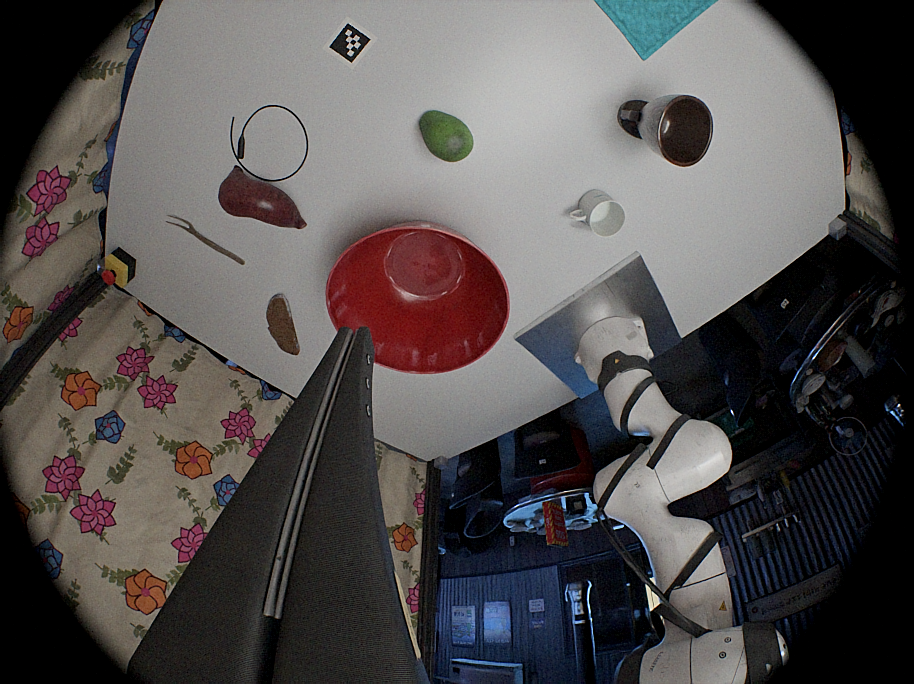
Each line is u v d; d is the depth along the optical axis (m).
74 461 0.371
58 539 0.261
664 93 0.335
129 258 0.530
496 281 0.487
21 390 0.309
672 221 0.490
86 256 0.454
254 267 0.585
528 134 0.414
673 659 0.198
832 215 0.390
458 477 2.374
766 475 1.763
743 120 0.328
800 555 1.303
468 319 0.589
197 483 0.582
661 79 0.321
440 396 0.869
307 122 0.397
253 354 0.772
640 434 0.518
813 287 0.746
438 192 0.488
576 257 0.563
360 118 0.400
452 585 3.820
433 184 0.478
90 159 0.321
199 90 0.328
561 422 1.935
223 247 0.547
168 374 0.648
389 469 1.054
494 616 3.095
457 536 3.856
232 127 0.383
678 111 0.300
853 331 0.776
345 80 0.356
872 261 1.138
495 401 0.881
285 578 0.050
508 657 2.614
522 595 3.061
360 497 0.065
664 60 0.298
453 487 2.162
